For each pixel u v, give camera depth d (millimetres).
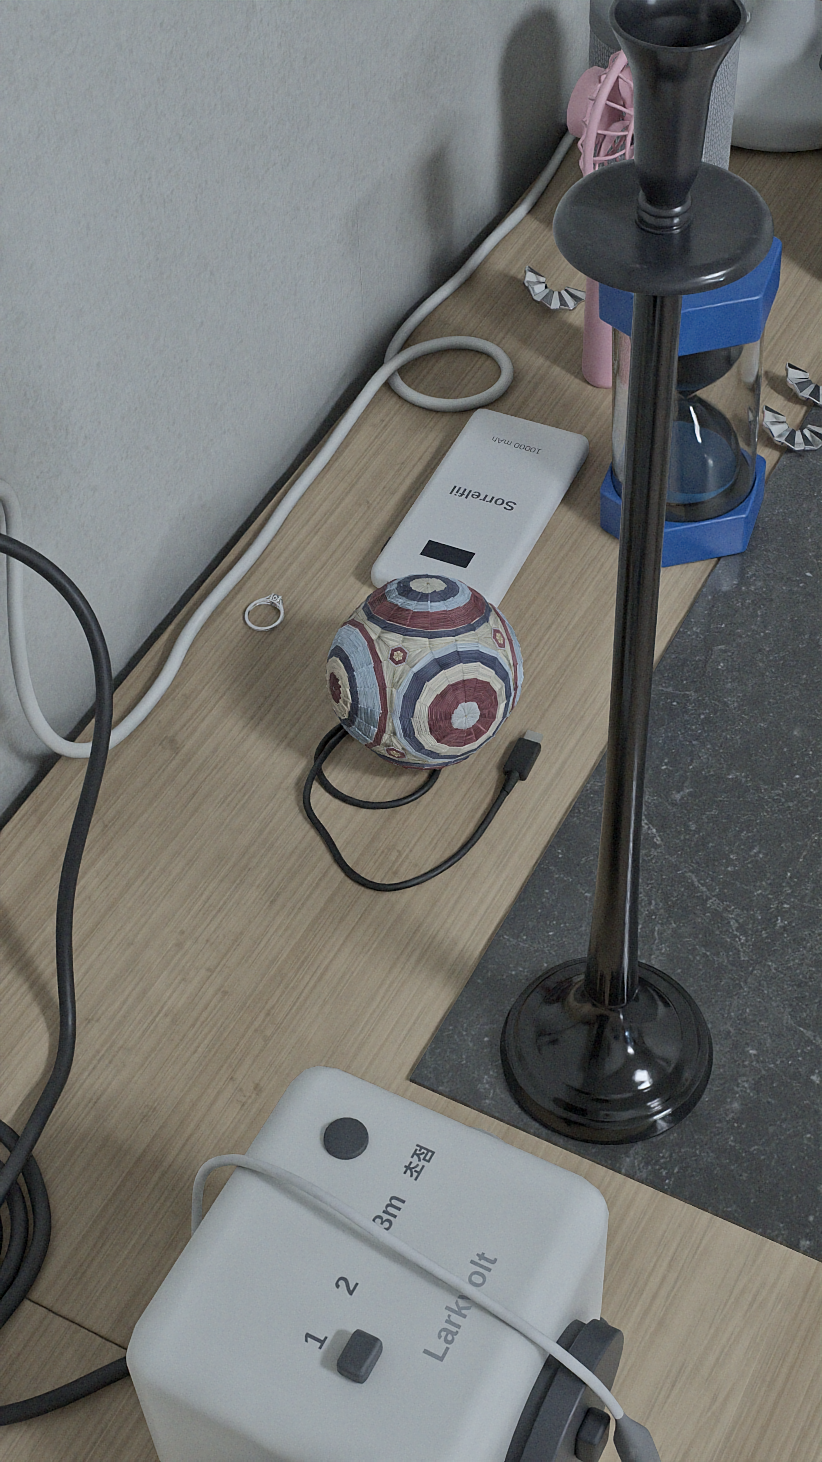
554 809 940
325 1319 629
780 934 886
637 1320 775
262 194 989
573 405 1127
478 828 929
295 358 1082
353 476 1094
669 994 850
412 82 1096
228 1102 843
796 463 1085
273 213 1005
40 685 956
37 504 900
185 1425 638
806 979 870
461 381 1143
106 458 940
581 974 856
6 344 837
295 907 908
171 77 881
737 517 1022
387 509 1076
